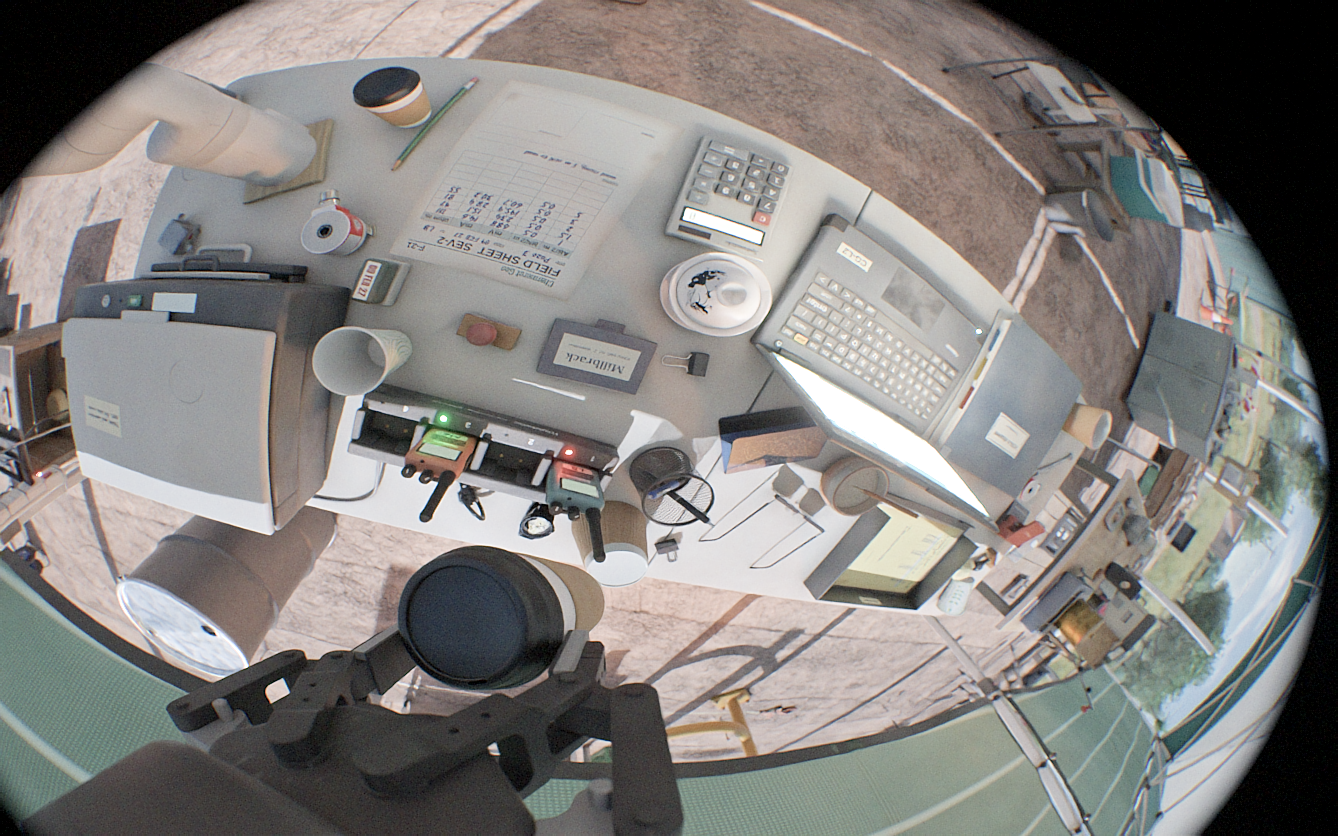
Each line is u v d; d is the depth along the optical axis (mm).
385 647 134
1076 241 794
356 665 119
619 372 455
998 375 459
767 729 3050
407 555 1503
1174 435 1008
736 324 382
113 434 270
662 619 1864
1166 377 937
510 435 456
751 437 479
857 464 532
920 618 2248
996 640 2906
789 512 621
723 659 2154
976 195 771
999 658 3327
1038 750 538
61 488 342
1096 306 999
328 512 1318
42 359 569
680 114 271
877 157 737
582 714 102
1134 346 1117
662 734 80
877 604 730
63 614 206
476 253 366
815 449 532
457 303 399
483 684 127
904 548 702
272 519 379
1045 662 3182
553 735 104
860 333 434
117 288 183
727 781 419
